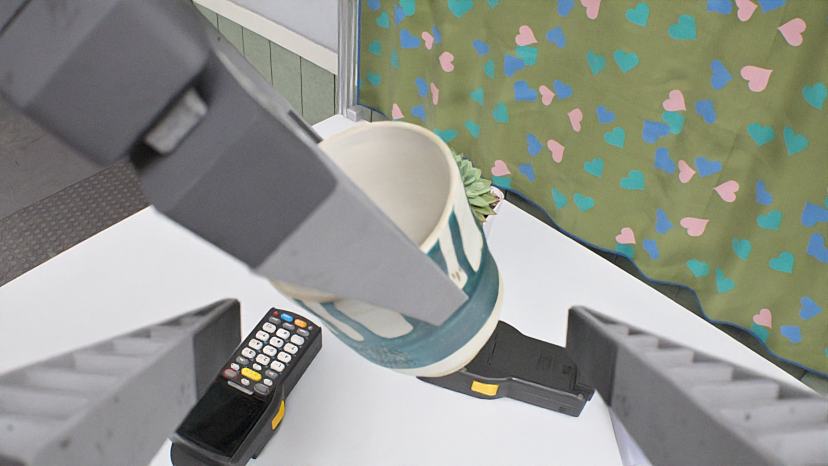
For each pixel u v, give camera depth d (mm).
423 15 823
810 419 101
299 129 139
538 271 753
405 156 251
